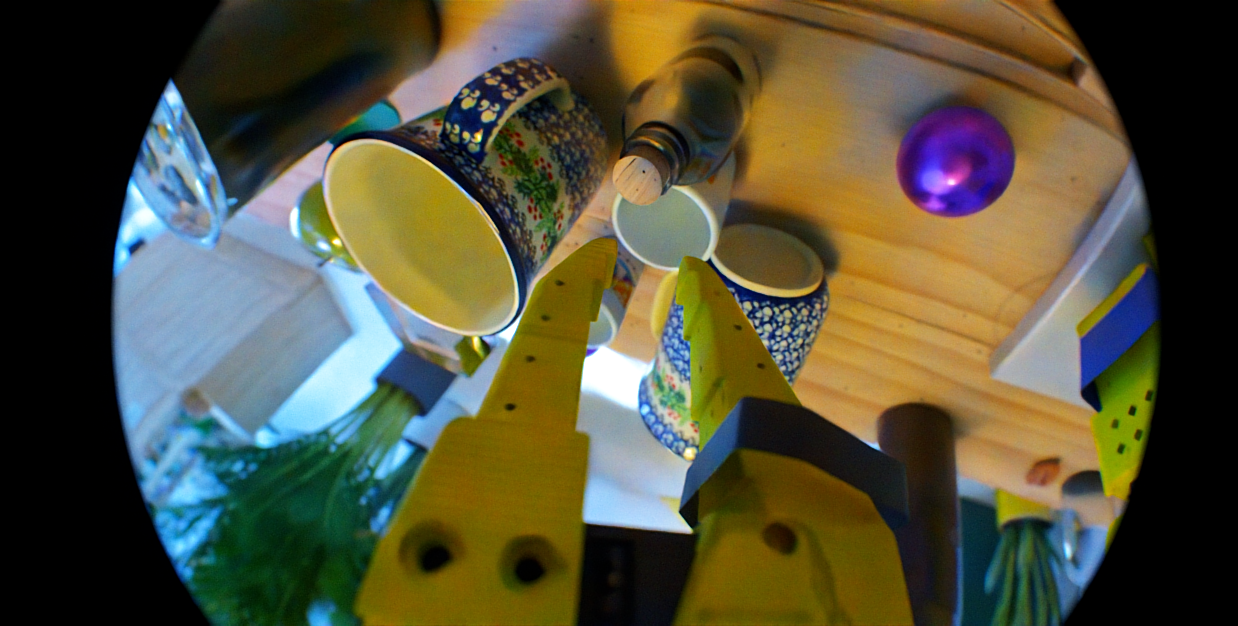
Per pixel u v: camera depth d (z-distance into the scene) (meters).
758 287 0.190
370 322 2.658
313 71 0.159
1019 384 0.224
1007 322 0.219
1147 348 0.119
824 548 0.054
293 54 0.150
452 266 0.212
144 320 2.119
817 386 0.304
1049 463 0.264
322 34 0.160
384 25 0.187
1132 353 0.126
